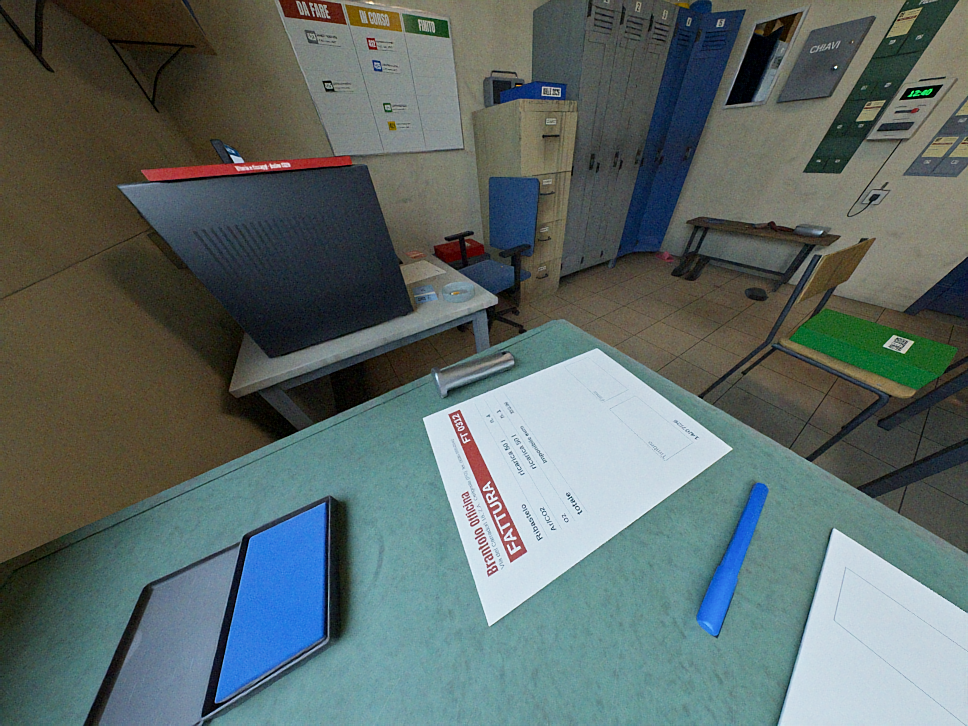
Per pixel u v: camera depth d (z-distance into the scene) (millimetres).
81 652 178
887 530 208
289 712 155
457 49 1528
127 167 661
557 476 254
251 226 468
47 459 283
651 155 2250
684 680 157
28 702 162
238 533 232
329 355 617
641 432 287
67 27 684
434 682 161
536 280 2173
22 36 513
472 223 2168
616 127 1895
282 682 164
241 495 259
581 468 259
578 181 1968
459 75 1599
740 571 195
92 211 493
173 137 1045
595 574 198
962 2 1368
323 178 487
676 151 2285
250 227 468
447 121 1682
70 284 392
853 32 1610
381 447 293
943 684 148
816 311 1139
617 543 212
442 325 782
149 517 247
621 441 280
